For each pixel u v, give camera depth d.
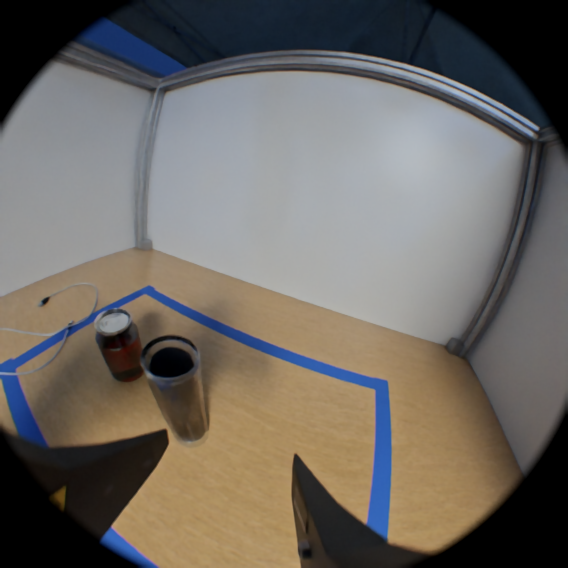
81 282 0.392
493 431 0.177
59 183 0.311
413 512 0.101
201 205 0.568
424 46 0.736
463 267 0.376
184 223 0.612
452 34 0.466
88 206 0.439
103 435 0.138
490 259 0.336
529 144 0.174
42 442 0.083
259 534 0.093
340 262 0.491
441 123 0.280
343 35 0.902
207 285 0.538
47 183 0.275
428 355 0.407
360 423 0.240
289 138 0.423
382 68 0.250
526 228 0.238
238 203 0.528
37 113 0.159
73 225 0.407
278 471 0.167
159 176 0.586
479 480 0.108
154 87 0.416
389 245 0.435
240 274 0.602
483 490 0.092
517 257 0.270
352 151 0.389
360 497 0.134
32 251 0.288
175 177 0.566
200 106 0.452
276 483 0.152
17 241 0.235
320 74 0.329
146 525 0.072
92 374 0.204
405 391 0.300
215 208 0.556
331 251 0.490
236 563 0.062
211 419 0.216
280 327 0.435
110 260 0.544
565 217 0.128
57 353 0.196
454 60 0.646
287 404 0.262
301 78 0.348
